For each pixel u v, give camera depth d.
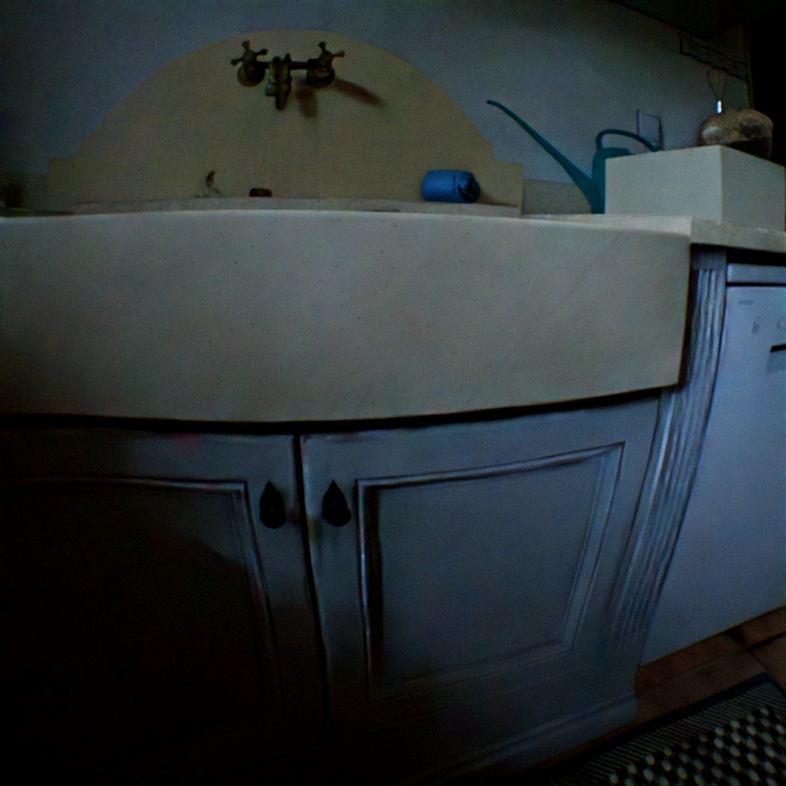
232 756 0.472
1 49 0.781
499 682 0.584
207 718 0.472
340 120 0.999
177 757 0.454
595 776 0.613
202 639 0.459
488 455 0.517
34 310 0.340
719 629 0.751
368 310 0.434
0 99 0.790
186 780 0.459
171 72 0.873
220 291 0.395
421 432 0.492
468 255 0.455
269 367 0.414
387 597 0.523
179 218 0.377
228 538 0.458
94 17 0.821
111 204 0.721
